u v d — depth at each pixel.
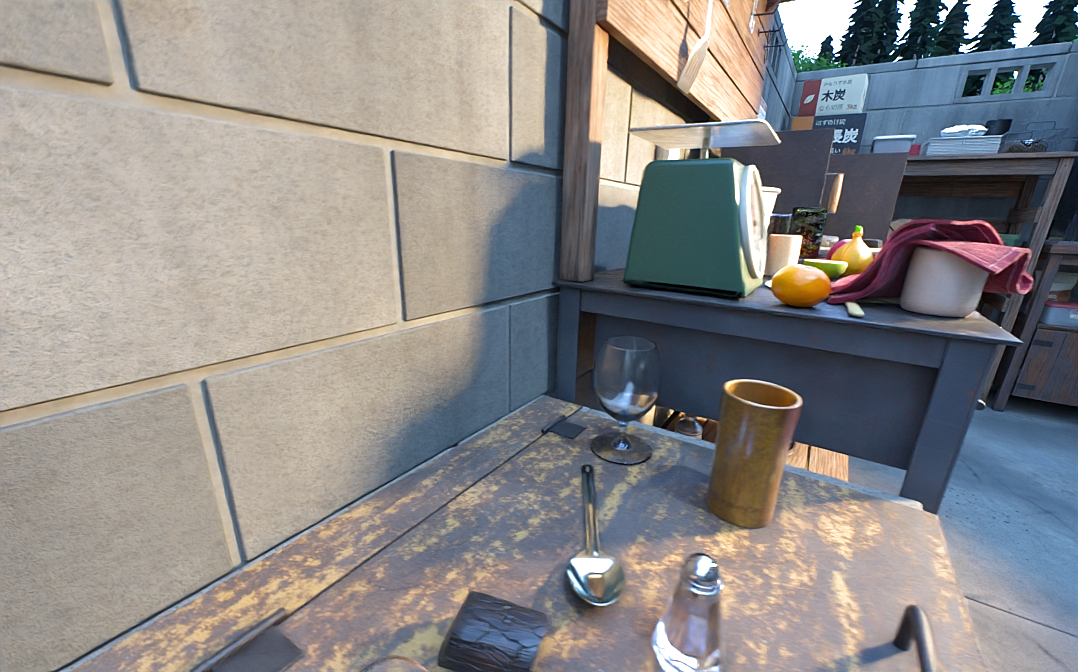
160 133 0.299
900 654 0.325
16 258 0.256
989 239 0.560
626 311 0.693
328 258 0.415
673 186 0.627
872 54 39.069
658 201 0.643
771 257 0.900
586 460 0.566
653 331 0.721
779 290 0.582
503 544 0.418
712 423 1.547
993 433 2.039
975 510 1.476
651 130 0.624
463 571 0.385
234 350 0.362
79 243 0.276
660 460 0.572
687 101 1.159
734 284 0.616
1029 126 2.261
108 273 0.290
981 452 1.861
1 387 0.261
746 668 0.310
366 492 0.506
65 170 0.266
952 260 0.534
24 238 0.257
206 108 0.321
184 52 0.301
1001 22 35.496
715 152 1.485
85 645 0.317
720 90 1.132
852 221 1.528
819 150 1.125
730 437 0.439
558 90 0.670
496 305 0.651
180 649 0.310
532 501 0.482
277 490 0.416
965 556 1.267
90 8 0.262
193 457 0.352
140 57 0.283
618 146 0.874
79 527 0.302
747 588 0.378
